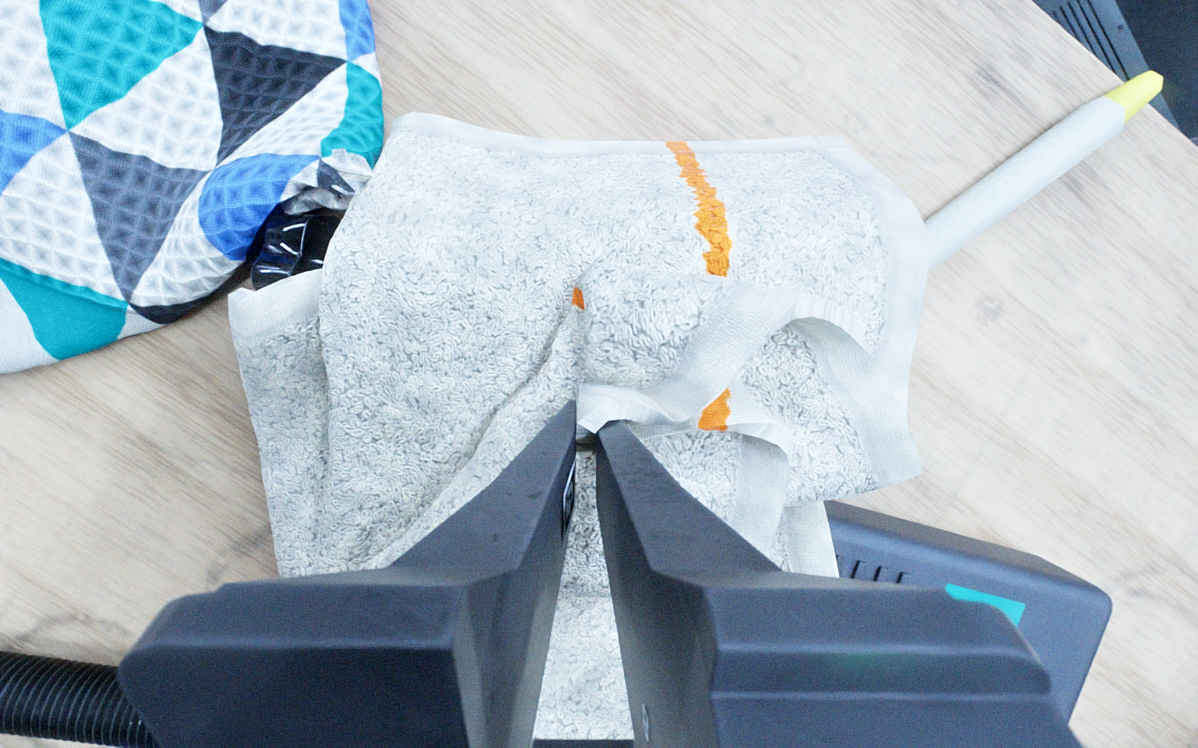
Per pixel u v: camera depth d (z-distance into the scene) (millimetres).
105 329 173
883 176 162
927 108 191
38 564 195
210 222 150
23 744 202
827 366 130
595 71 185
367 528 152
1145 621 216
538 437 107
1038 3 968
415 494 154
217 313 188
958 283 198
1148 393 206
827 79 188
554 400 136
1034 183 182
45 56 152
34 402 189
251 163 148
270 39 164
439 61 183
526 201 156
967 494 207
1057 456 207
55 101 154
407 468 152
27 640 198
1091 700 219
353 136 153
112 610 198
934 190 194
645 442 132
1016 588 175
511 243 146
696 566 72
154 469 193
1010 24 189
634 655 87
